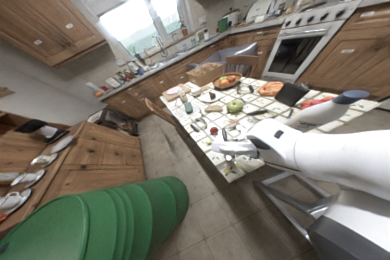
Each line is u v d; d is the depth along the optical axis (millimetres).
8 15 834
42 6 862
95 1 1128
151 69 1524
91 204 372
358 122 878
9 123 811
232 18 1509
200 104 714
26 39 956
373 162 68
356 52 780
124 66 1629
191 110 651
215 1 1455
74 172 682
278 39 1071
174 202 705
